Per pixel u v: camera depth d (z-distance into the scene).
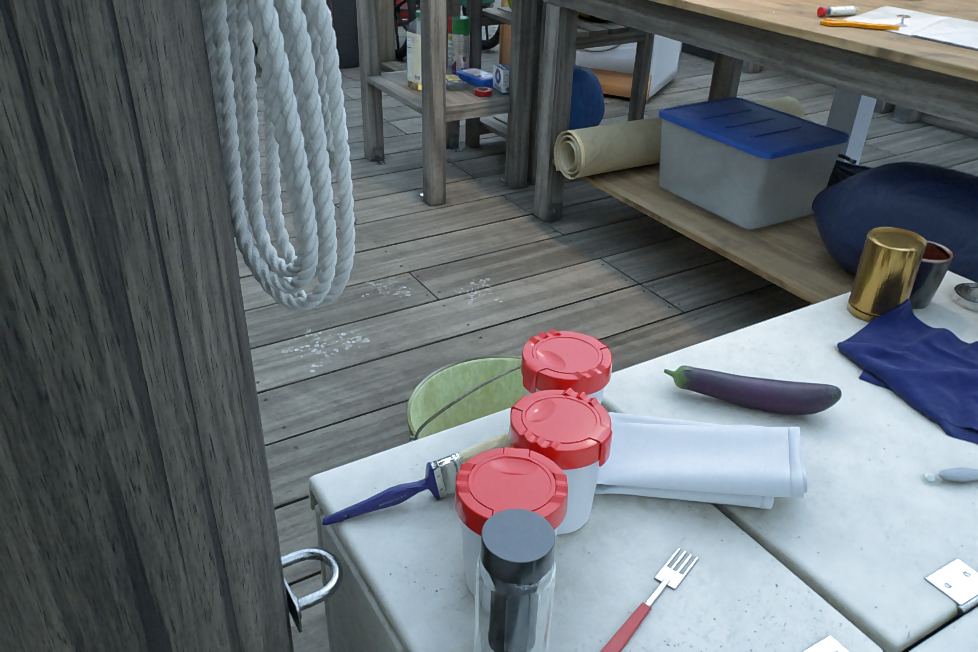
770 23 1.731
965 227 1.697
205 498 0.633
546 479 0.795
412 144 3.380
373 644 0.887
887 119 3.847
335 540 0.928
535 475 0.799
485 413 1.649
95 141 0.472
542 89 2.572
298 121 0.587
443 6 2.522
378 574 0.854
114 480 0.575
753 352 1.242
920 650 0.797
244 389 0.657
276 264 0.701
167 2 0.489
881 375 1.175
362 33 2.962
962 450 1.058
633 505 0.952
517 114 2.843
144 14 0.473
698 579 0.861
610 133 2.449
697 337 2.143
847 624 0.819
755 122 2.261
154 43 0.484
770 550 0.917
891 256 1.264
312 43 0.594
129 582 0.621
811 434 1.076
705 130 2.192
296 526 1.530
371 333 2.115
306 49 0.569
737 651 0.788
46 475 0.556
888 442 1.067
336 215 2.744
